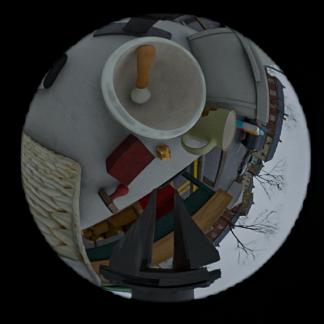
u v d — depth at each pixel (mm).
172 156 266
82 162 131
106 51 55
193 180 721
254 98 105
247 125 241
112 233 782
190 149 180
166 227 463
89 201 162
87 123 114
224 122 136
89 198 161
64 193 55
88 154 135
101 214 196
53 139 73
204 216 442
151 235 60
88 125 117
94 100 104
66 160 95
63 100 61
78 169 110
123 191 181
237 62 74
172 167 286
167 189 966
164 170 271
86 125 114
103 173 168
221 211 431
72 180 82
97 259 201
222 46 60
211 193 584
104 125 136
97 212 185
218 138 156
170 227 459
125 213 844
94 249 274
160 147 219
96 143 139
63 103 64
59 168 70
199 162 1803
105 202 143
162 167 261
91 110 109
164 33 64
